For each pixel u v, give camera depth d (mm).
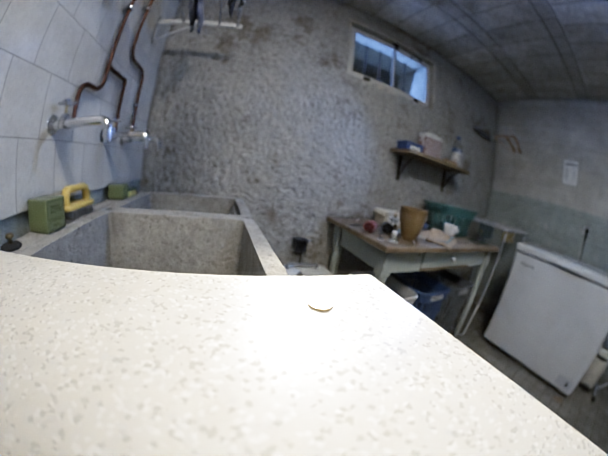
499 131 1867
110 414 61
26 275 118
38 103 230
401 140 1528
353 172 1474
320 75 1247
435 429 79
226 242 672
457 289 1312
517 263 1266
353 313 195
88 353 88
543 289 1023
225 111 1153
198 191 1217
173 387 92
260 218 1361
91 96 441
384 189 1578
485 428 70
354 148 1435
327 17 1148
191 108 1088
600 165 792
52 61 219
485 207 2075
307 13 1103
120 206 621
